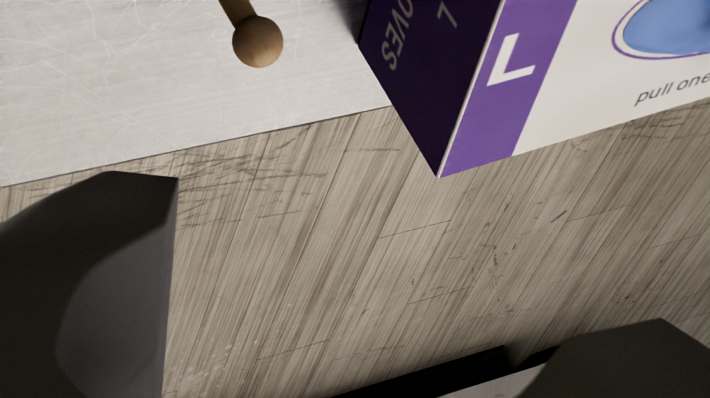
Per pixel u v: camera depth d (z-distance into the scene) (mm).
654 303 3679
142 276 239
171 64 562
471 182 2787
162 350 273
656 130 2954
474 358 3433
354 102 637
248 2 392
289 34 580
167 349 2775
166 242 248
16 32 512
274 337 2927
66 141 571
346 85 624
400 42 571
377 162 2583
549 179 2916
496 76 536
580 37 540
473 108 546
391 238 2821
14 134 554
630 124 2886
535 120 573
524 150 588
